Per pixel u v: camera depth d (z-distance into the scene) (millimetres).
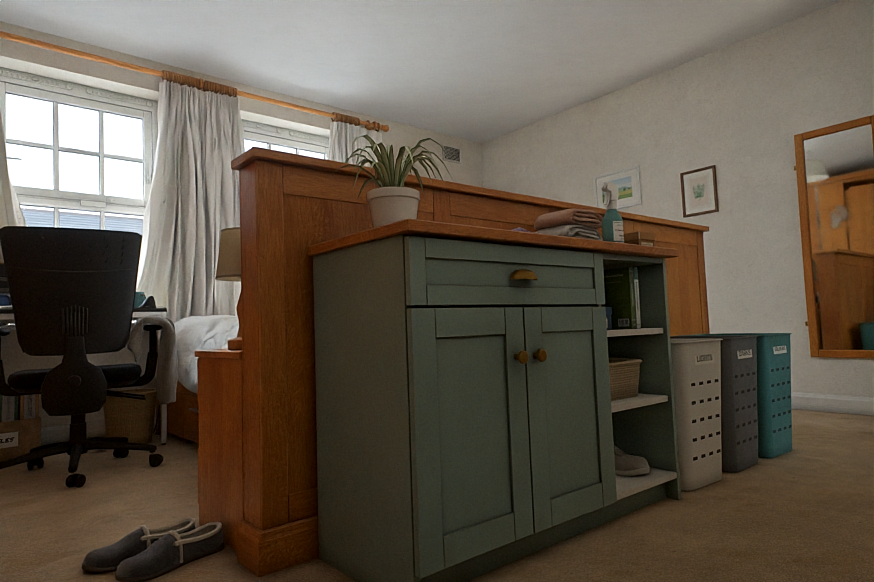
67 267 2327
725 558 1400
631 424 1976
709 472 2006
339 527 1401
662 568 1352
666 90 4244
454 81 4279
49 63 3458
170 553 1452
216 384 1692
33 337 2336
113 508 2001
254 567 1401
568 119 4919
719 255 3932
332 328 1441
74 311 2366
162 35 3510
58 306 2347
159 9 3236
